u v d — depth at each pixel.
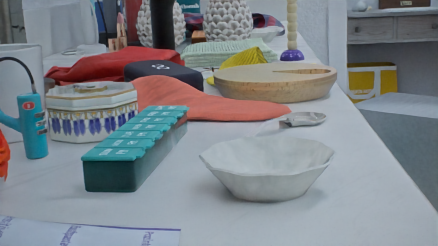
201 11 1.957
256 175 0.356
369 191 0.389
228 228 0.342
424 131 1.983
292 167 0.422
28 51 0.544
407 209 0.357
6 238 0.305
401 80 3.572
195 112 0.603
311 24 1.965
